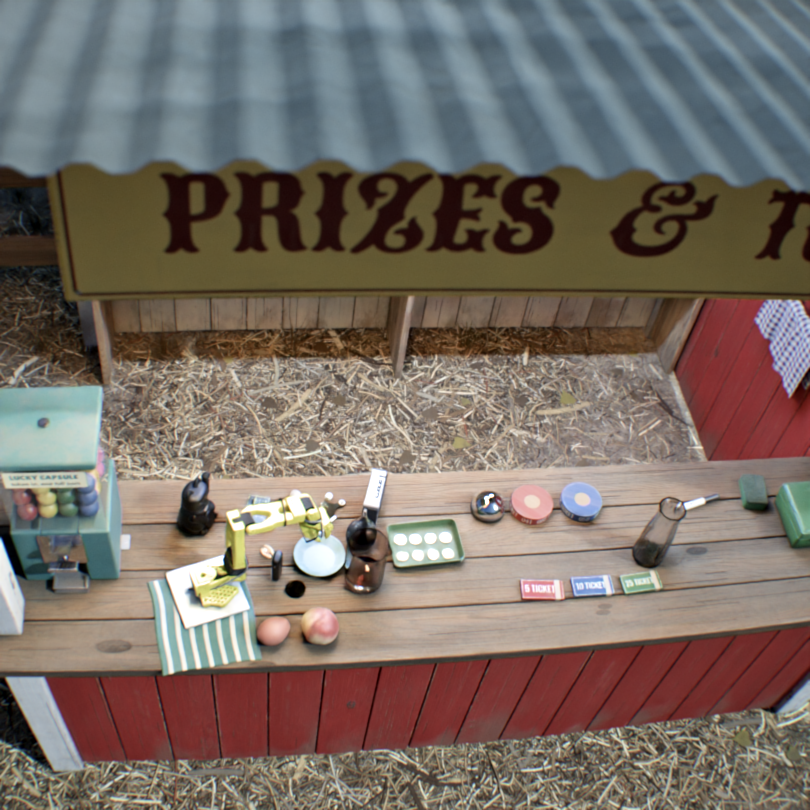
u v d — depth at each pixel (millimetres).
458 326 4115
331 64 1078
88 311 3749
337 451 3699
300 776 2892
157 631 2179
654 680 2801
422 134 982
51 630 2145
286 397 3837
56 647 2120
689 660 2726
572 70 1118
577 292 1462
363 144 966
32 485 1953
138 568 2278
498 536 2452
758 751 3084
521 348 4146
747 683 2948
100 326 3503
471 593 2340
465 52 1150
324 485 2492
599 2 1331
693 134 1048
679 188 1329
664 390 4088
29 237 3607
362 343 4062
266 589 2285
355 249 1348
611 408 3989
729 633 2357
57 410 1986
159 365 3868
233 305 3884
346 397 3870
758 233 1410
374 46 1107
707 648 2680
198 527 2316
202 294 1375
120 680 2391
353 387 3907
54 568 2106
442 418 3857
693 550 2485
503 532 2461
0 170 3344
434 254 1373
